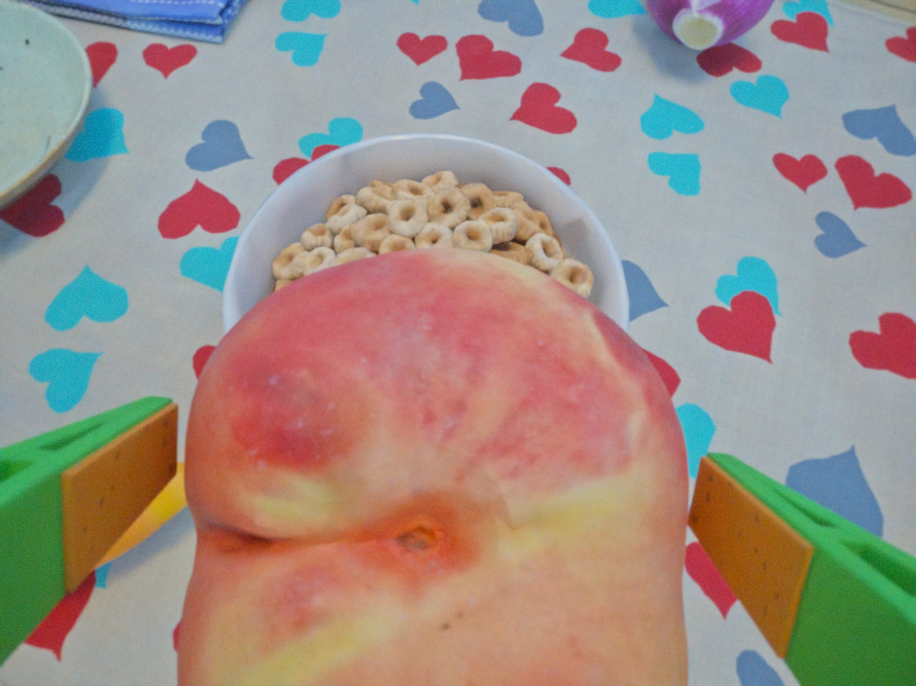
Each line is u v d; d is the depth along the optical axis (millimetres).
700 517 99
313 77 358
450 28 379
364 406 78
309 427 77
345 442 77
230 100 348
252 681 77
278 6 381
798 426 280
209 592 86
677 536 90
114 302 292
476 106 353
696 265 314
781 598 75
